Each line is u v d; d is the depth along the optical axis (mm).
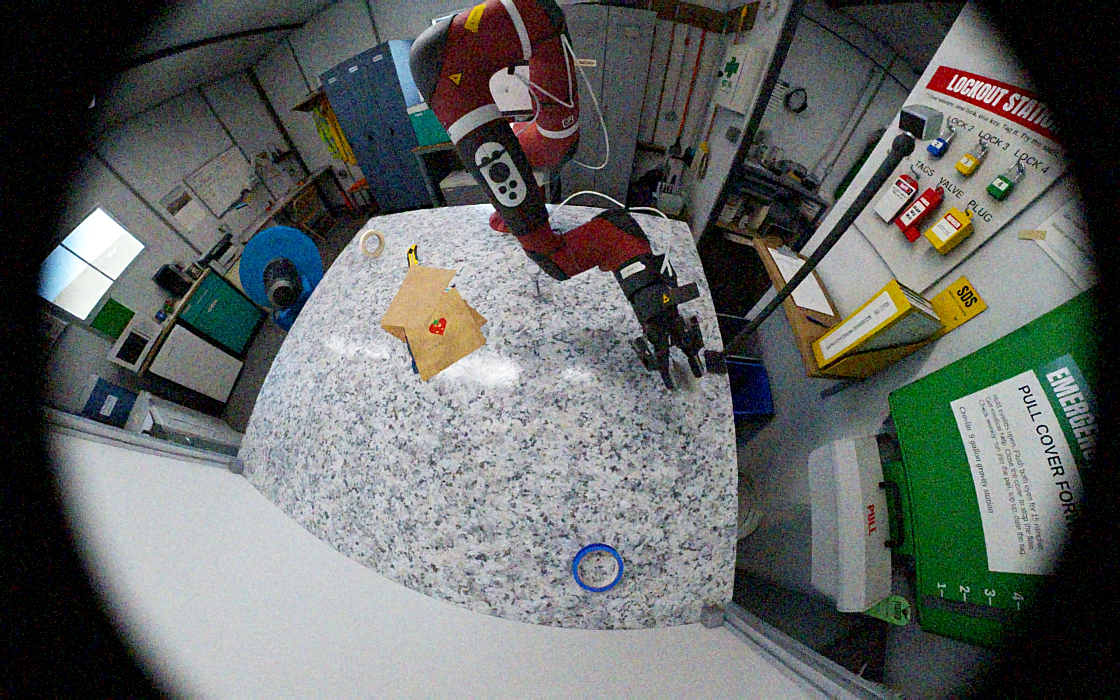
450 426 511
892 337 300
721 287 1849
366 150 1597
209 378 947
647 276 384
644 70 1074
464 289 702
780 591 487
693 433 513
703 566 367
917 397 214
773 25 454
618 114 1410
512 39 175
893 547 157
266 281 1048
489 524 416
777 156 1488
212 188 793
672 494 450
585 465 483
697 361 393
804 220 1856
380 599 251
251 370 1345
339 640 125
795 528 596
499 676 166
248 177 1144
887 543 170
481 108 236
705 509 429
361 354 590
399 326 635
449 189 2045
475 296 689
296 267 1275
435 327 631
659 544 399
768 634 181
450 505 428
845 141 1153
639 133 1843
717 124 1300
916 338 274
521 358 597
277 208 1458
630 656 226
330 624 141
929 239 211
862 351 370
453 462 473
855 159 1237
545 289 702
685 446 499
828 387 616
